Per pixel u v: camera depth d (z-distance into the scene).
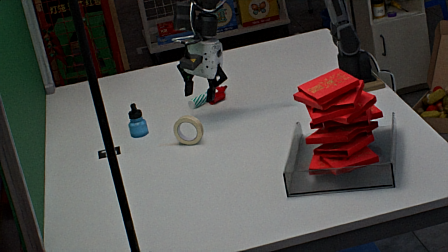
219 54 2.601
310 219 2.044
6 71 2.196
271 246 1.980
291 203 2.126
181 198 2.234
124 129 2.702
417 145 2.309
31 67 2.819
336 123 2.142
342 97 2.118
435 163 2.204
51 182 2.433
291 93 2.769
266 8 5.984
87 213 2.235
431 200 2.041
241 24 6.022
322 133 2.213
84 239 2.115
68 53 5.731
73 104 2.965
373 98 2.149
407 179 2.150
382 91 2.675
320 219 2.037
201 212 2.152
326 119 2.101
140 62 6.071
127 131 2.684
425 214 2.058
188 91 2.648
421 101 4.600
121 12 7.327
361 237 2.038
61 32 5.390
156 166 2.428
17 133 2.129
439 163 2.200
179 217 2.145
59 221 2.218
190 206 2.188
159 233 2.088
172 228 2.101
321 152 2.223
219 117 2.678
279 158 2.360
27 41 2.887
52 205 2.304
